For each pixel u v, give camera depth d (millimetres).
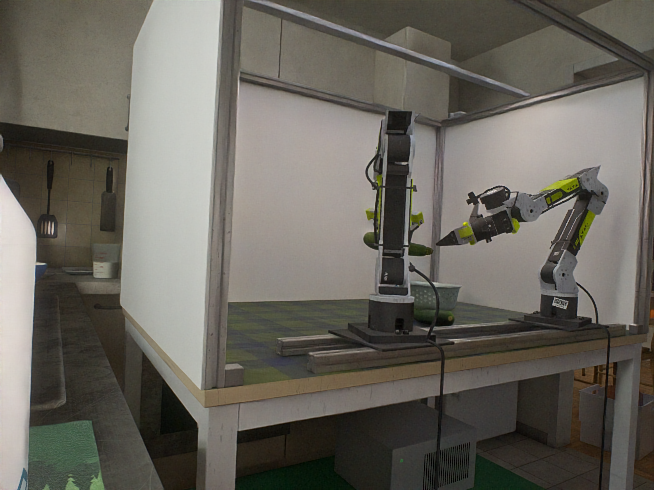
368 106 1878
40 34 1633
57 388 442
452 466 1534
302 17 1211
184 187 778
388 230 986
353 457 1568
